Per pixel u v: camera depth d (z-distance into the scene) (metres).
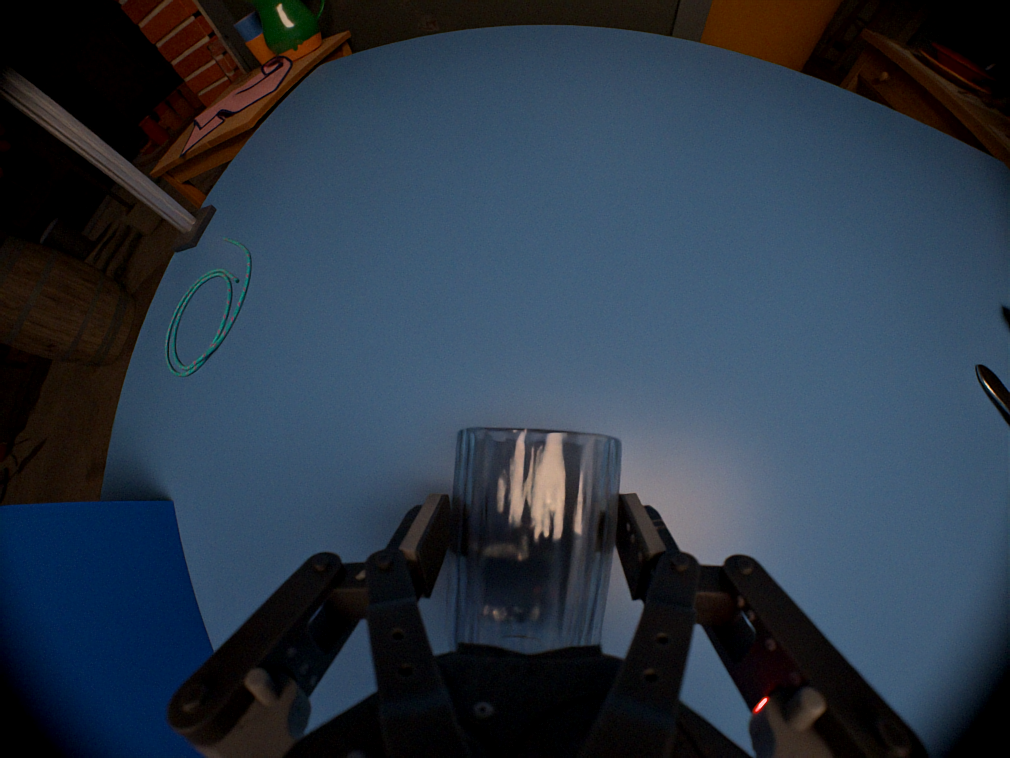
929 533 0.101
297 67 0.414
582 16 0.429
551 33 0.319
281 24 0.348
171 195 1.881
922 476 0.113
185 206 1.699
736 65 0.272
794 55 0.578
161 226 1.710
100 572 0.092
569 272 0.186
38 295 0.730
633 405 0.160
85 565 0.086
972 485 0.100
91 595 0.081
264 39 0.370
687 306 0.172
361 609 0.072
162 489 0.177
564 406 0.164
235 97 0.395
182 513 0.169
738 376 0.157
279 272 0.217
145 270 1.547
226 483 0.172
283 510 0.163
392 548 0.090
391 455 0.166
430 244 0.203
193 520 0.166
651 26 0.410
